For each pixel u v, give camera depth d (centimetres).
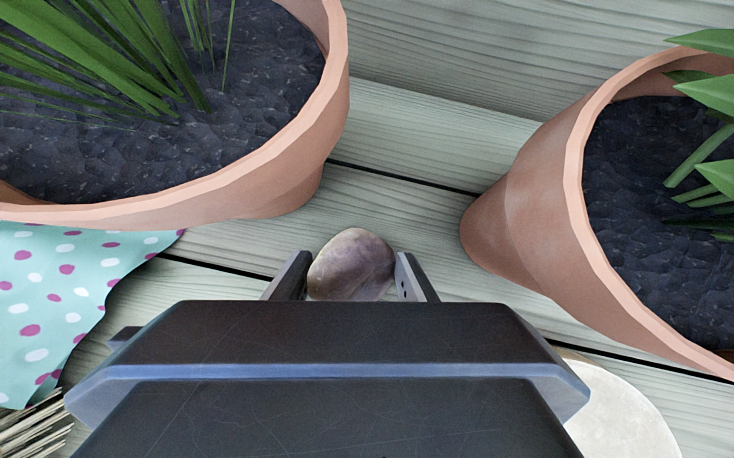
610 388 12.4
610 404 12.2
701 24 10.1
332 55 5.7
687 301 7.2
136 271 14.5
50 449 12.2
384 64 15.8
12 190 6.6
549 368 5.3
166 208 5.1
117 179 6.9
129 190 6.8
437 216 16.2
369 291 12.8
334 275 10.8
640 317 5.1
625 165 8.0
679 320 7.2
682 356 5.2
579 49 12.2
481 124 17.6
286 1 7.8
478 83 15.7
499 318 6.6
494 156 17.2
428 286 9.7
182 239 14.9
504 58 13.5
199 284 14.5
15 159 6.5
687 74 6.9
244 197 6.1
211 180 5.0
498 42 12.7
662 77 7.4
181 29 7.6
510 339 5.9
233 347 5.4
